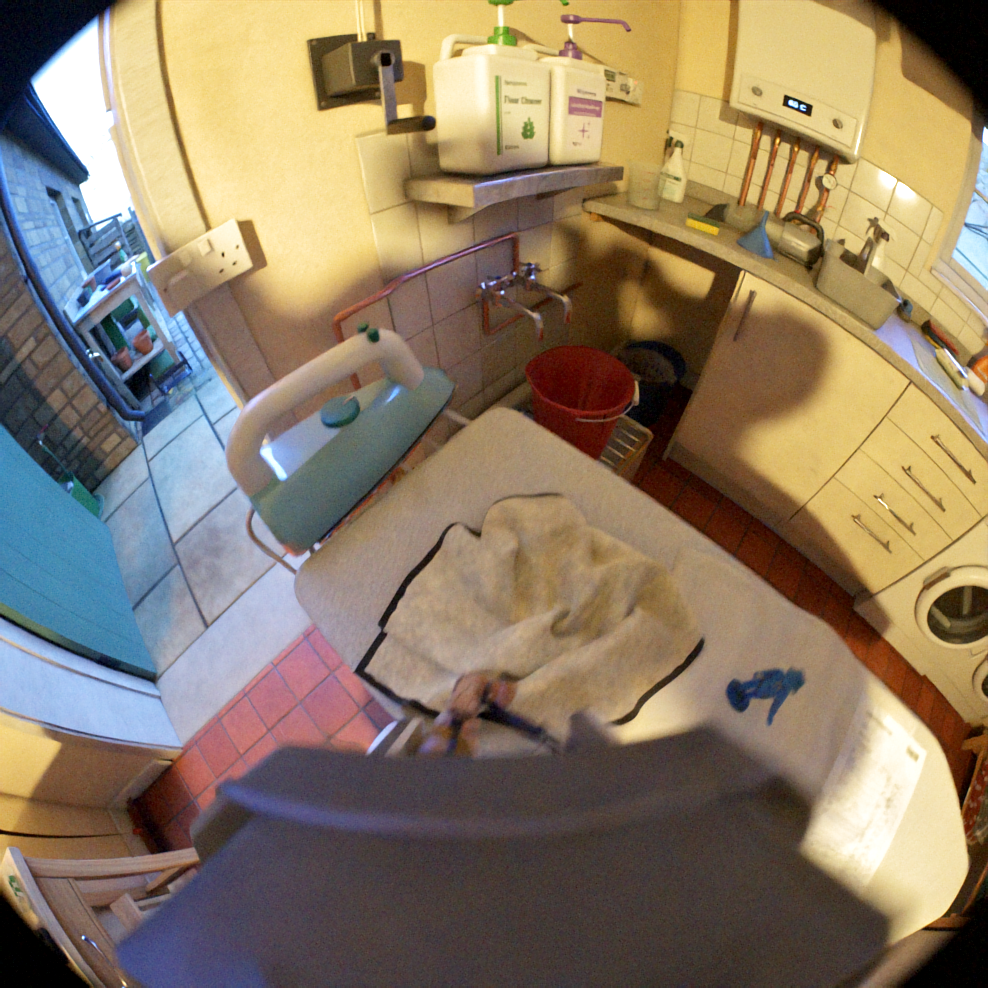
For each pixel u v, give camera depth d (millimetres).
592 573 280
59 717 429
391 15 238
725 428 1143
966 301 450
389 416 372
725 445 1186
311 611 307
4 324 575
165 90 140
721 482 1375
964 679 639
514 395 1233
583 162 600
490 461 388
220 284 403
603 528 344
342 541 342
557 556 324
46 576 660
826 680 248
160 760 786
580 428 918
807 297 648
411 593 306
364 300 617
